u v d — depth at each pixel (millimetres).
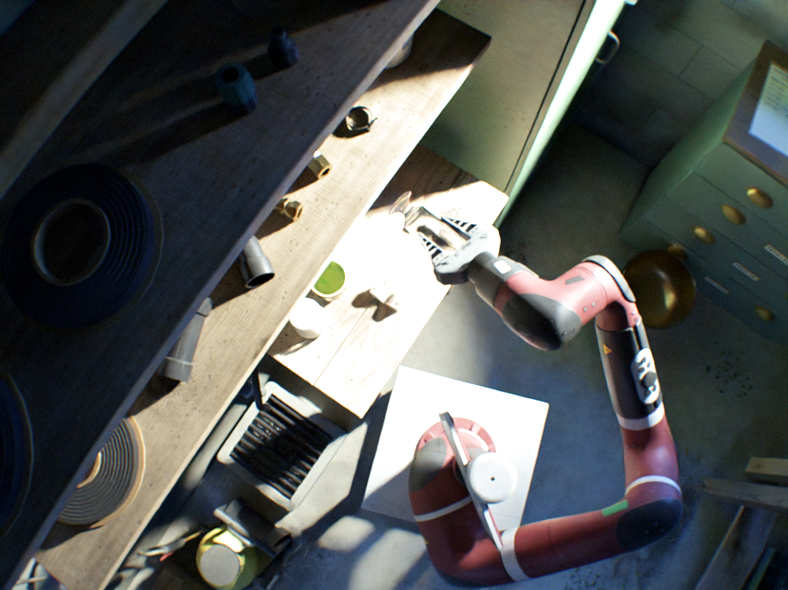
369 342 1365
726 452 2139
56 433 503
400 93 909
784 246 1610
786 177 1360
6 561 475
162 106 578
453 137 1515
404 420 1496
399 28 593
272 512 2129
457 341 2265
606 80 2108
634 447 1008
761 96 1412
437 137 1570
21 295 513
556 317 837
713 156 1503
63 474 494
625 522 905
